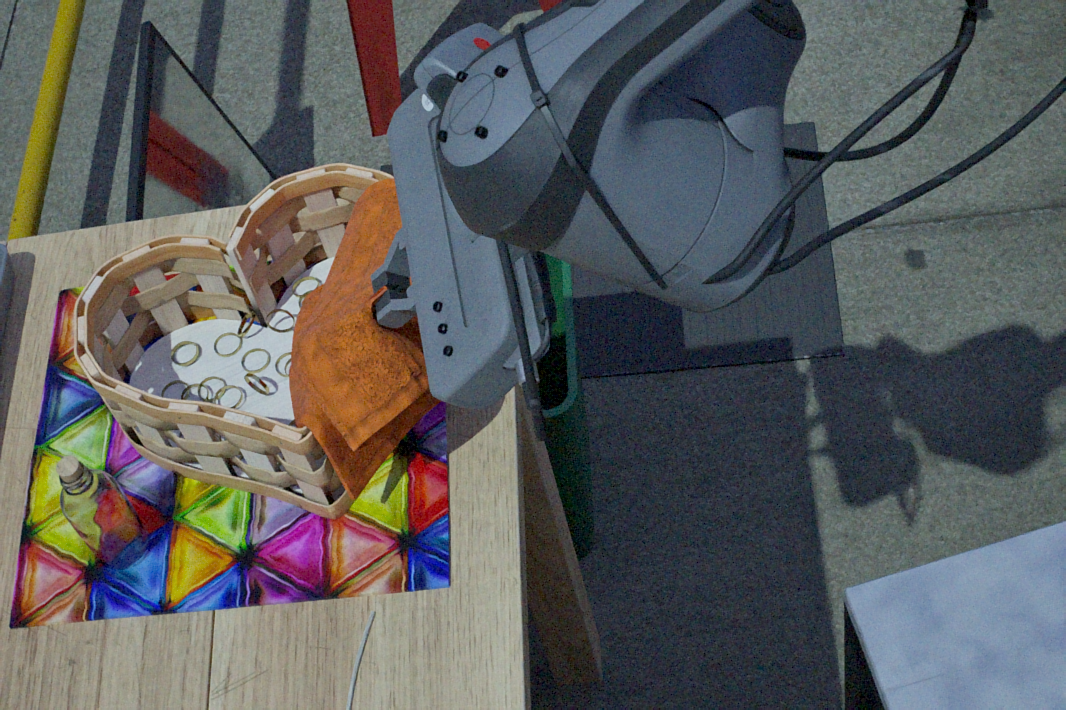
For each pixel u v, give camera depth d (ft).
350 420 3.326
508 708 3.302
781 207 2.600
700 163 2.554
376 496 3.614
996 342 6.480
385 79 7.343
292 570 3.536
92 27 8.332
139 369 3.885
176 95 6.591
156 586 3.559
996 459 6.185
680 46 2.355
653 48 2.348
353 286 3.566
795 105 7.332
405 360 3.364
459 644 3.397
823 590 5.983
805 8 7.674
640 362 6.641
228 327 3.918
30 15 8.473
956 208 6.884
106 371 3.701
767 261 2.669
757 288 6.768
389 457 3.667
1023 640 3.393
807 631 5.901
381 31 7.146
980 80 7.274
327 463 3.475
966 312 6.580
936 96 2.696
